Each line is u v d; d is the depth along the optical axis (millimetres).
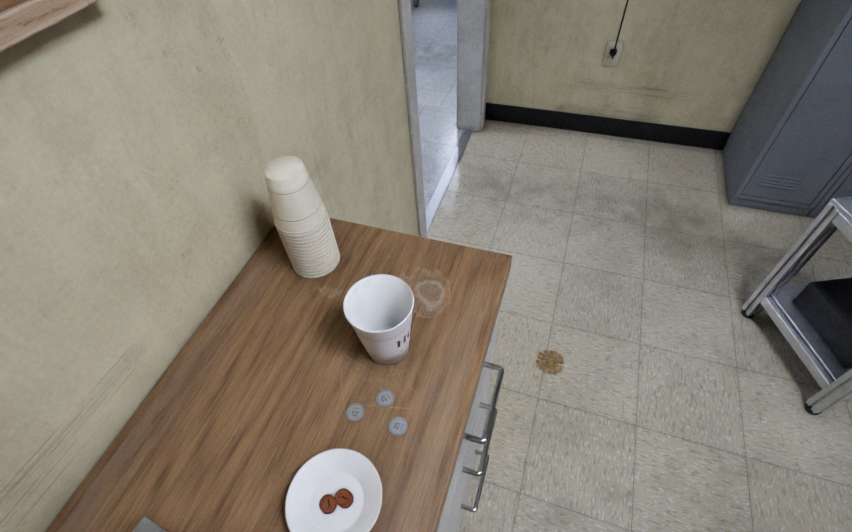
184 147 605
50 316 484
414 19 3500
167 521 526
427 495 526
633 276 1798
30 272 456
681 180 2139
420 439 568
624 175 2187
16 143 420
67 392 521
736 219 1959
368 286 608
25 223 442
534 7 2066
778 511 1253
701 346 1586
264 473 553
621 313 1692
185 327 678
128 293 571
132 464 570
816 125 1661
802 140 1714
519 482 1341
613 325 1662
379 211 1327
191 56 584
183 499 540
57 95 445
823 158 1737
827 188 1815
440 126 2550
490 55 2295
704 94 2101
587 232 1964
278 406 608
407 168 1482
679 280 1772
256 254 790
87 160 486
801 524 1230
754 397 1459
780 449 1355
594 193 2119
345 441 572
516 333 1665
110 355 565
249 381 634
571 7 2017
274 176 614
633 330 1643
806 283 1561
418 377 622
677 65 2049
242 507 530
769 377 1499
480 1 2000
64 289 492
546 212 2059
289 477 548
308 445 572
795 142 1728
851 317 1342
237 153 704
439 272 738
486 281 721
